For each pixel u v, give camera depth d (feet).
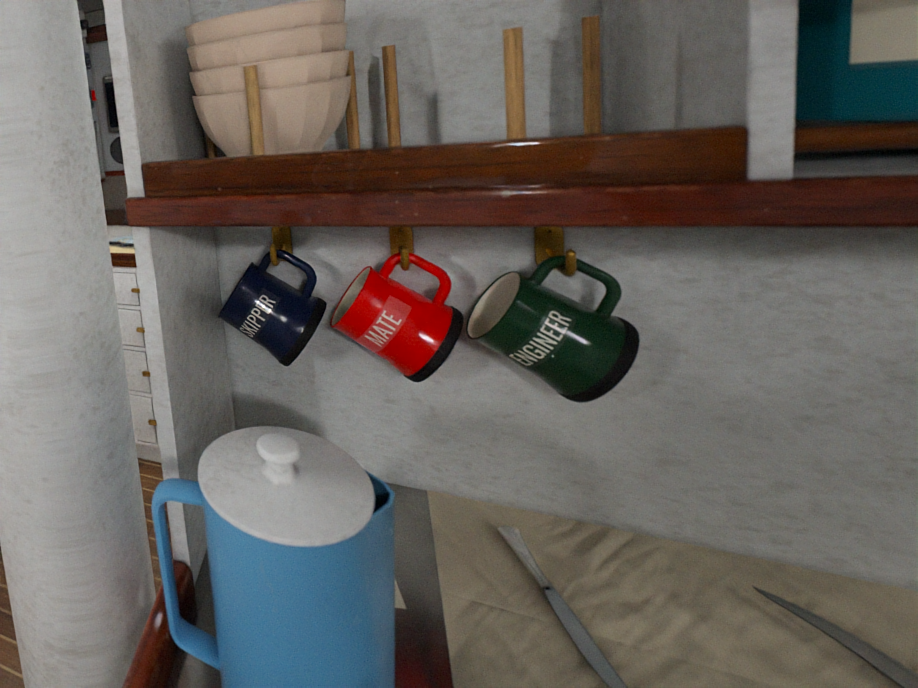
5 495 1.859
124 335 6.645
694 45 1.196
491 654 1.545
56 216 1.676
